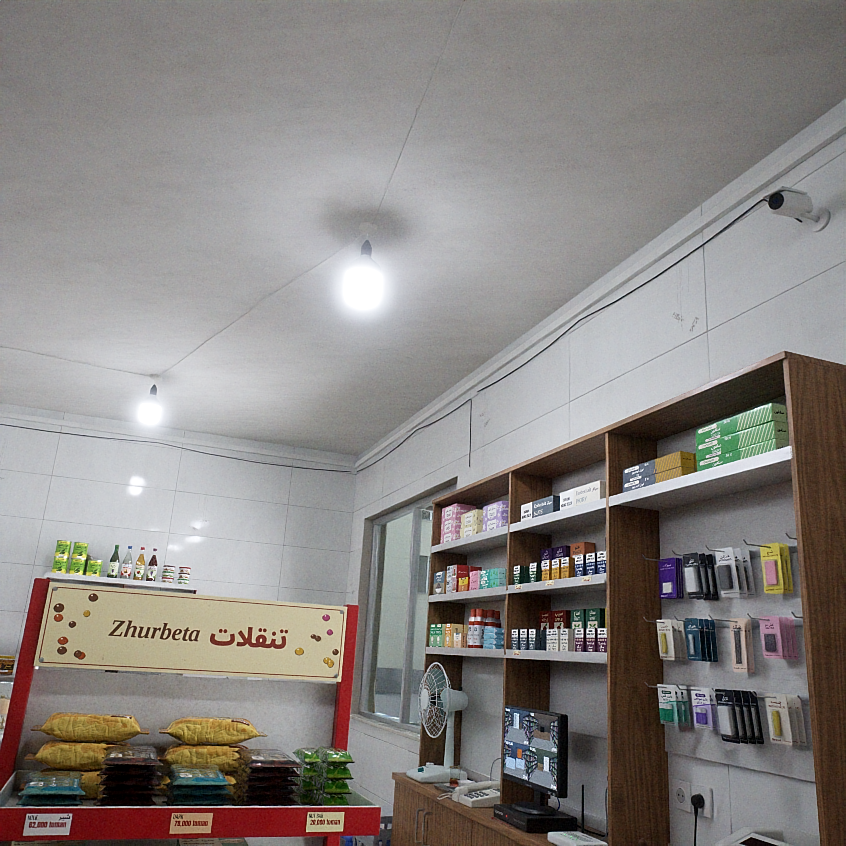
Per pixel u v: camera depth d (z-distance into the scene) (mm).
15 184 2998
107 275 3706
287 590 6313
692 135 2483
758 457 2084
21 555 5700
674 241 2920
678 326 2857
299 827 1059
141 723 1285
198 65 2318
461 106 2420
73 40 2252
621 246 3162
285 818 1056
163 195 3008
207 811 1024
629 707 2541
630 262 3226
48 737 1234
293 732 1365
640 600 2657
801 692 2087
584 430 3356
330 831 1071
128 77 2386
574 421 3446
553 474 3454
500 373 4268
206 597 1344
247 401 5485
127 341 4516
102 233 3322
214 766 1176
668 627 2526
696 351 2740
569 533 3314
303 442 6480
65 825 965
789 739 2027
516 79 2293
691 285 2823
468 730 3946
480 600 3914
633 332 3124
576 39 2132
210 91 2424
